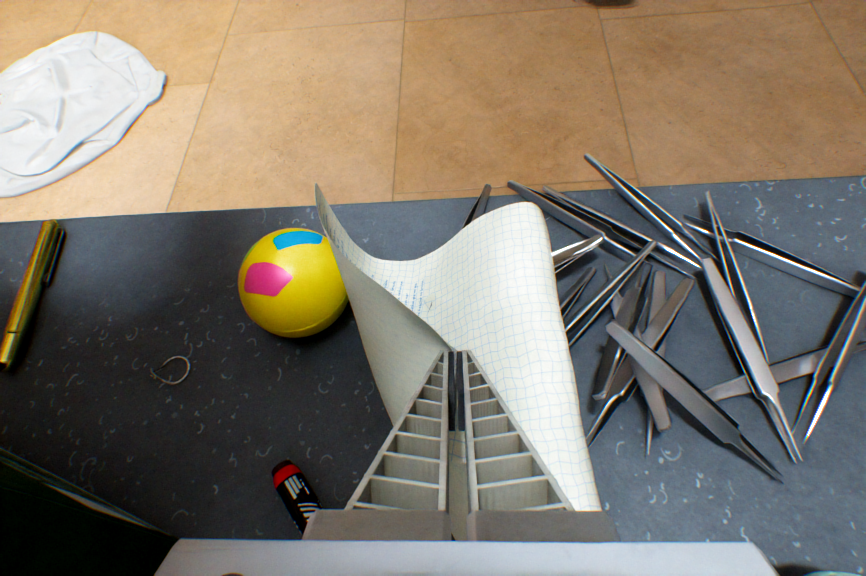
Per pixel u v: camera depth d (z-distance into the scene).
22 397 0.351
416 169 1.485
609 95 1.551
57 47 1.956
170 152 1.622
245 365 0.346
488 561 0.084
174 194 1.530
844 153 1.359
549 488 0.121
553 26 1.739
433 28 1.800
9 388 0.356
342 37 1.827
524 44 1.708
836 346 0.297
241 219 0.411
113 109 1.738
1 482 0.186
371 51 1.772
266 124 1.642
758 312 0.329
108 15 2.061
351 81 1.705
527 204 0.313
